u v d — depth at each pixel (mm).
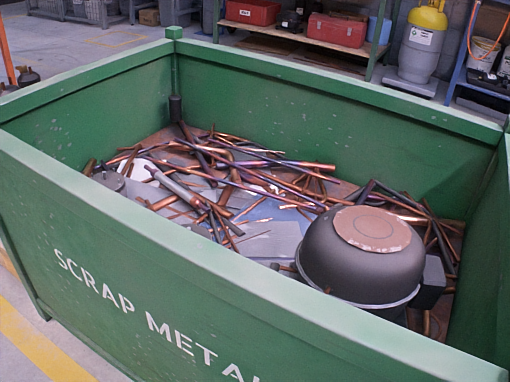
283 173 1034
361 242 496
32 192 570
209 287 401
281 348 416
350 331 336
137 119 1073
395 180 953
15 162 523
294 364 420
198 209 833
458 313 634
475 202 849
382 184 947
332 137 986
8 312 973
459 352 318
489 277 539
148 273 485
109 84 928
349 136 960
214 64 1057
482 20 2638
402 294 500
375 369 334
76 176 495
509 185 567
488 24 2629
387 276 478
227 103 1103
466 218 881
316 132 1003
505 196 564
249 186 945
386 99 847
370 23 2873
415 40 2475
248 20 3065
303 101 977
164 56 1075
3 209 708
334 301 364
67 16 3749
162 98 1139
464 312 597
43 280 795
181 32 1076
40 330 946
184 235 423
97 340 802
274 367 447
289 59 3043
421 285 532
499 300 411
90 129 925
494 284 500
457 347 546
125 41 3215
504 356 328
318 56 3191
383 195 909
